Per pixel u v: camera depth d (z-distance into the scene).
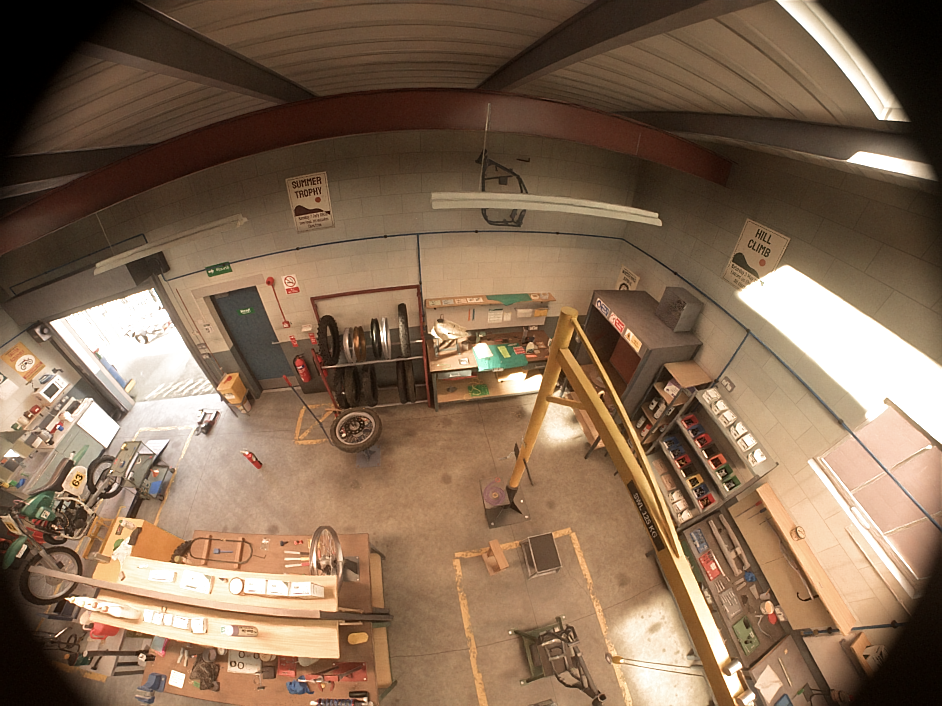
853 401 1.043
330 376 4.332
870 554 0.801
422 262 3.384
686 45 0.499
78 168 0.756
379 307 3.695
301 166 2.309
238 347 3.786
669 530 0.786
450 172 2.698
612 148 1.551
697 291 2.478
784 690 0.885
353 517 3.068
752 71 0.478
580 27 0.537
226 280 2.896
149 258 2.265
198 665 1.072
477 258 3.474
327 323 3.279
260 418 4.040
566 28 0.594
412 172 2.629
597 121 1.458
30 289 1.708
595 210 1.724
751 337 1.909
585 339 1.323
